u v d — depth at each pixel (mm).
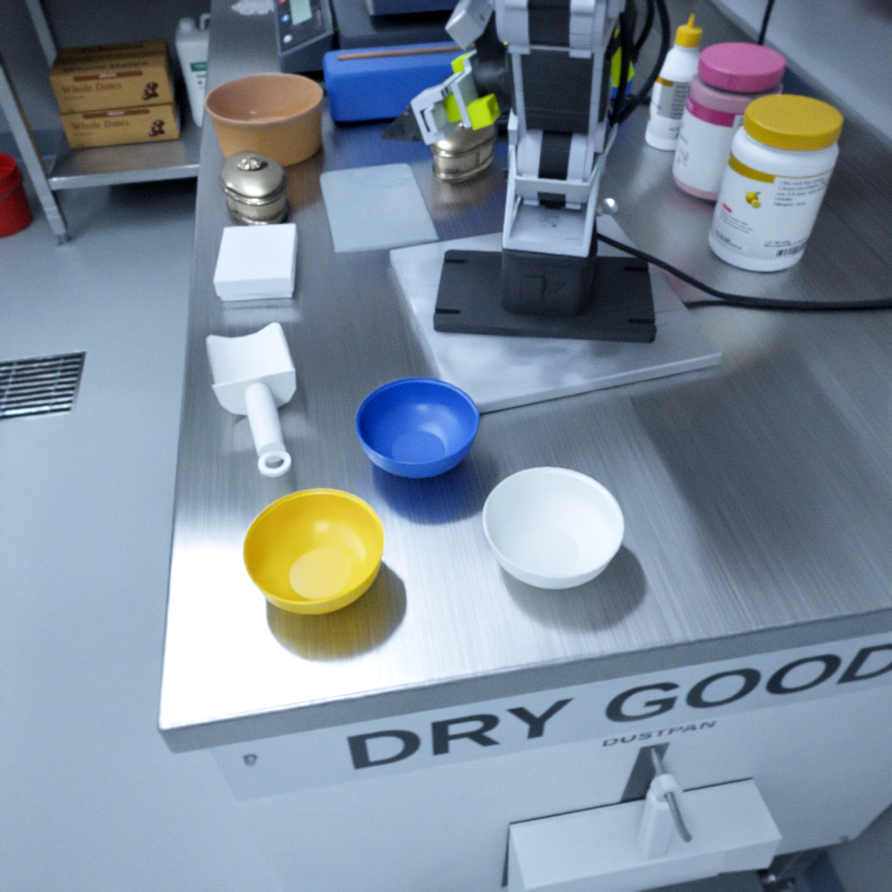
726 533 617
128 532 1739
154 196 2736
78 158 2465
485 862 861
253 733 539
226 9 1442
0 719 1448
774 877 1236
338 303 828
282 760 601
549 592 582
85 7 2625
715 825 775
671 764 748
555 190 691
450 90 742
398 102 1097
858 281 841
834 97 919
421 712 586
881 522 622
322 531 610
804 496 641
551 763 696
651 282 820
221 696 530
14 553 1704
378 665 544
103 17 2654
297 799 658
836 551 604
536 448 682
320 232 922
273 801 653
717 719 690
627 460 671
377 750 617
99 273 2422
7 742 1419
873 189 863
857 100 897
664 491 647
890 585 582
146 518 1765
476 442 687
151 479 1844
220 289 818
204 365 763
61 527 1751
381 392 678
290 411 717
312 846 740
